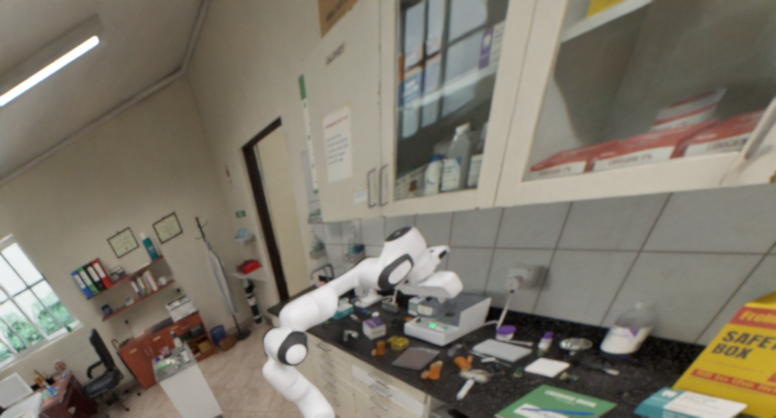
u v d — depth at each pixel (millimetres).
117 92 2525
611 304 916
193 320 3799
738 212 658
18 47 1514
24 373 4142
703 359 713
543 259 1015
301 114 1709
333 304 876
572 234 919
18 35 1446
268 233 3028
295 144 1881
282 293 3463
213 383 3594
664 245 771
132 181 3160
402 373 1260
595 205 846
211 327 4367
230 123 2487
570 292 992
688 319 795
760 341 631
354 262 1803
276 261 3215
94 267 3320
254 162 2658
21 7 1316
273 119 1957
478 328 1266
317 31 1367
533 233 1005
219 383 3531
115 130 2898
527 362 1043
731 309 727
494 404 979
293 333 892
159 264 3702
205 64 2389
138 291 3658
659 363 857
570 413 850
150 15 1828
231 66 2089
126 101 2772
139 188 3208
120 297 3830
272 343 953
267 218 2953
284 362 915
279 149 2617
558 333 1074
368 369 1497
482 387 1046
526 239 1031
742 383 678
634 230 804
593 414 821
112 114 2799
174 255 3679
